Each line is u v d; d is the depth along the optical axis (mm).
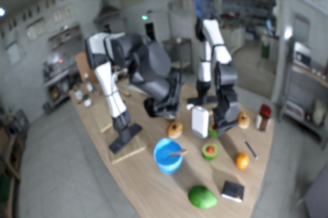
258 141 498
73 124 2694
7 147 1674
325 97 680
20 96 2941
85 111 1059
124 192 494
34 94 3298
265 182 1005
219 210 360
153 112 802
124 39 304
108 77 534
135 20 4099
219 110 496
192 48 2997
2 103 2449
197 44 2942
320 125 781
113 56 348
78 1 3295
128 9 4080
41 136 2646
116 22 4475
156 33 2966
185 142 620
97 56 489
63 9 3078
